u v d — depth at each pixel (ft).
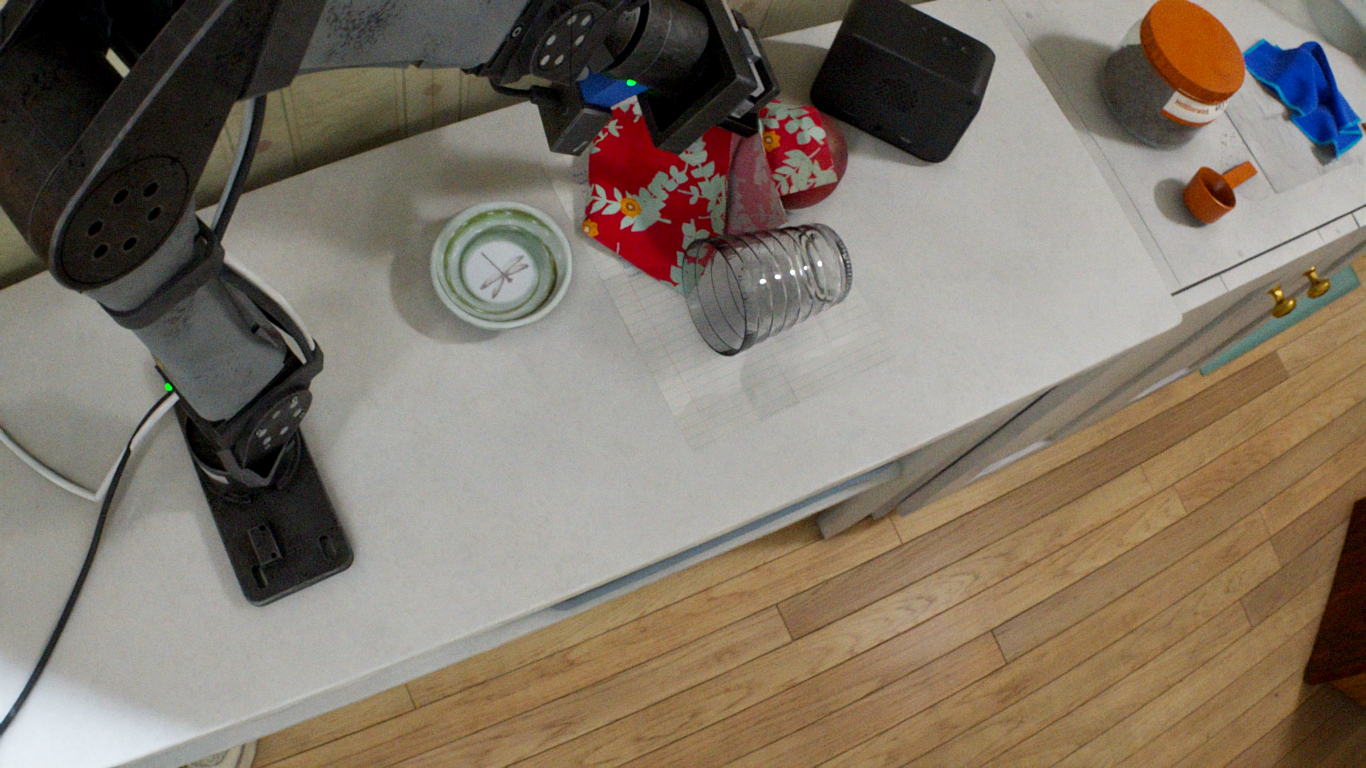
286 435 1.973
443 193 2.531
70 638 2.030
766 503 2.412
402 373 2.366
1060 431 4.923
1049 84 3.082
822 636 5.022
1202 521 5.594
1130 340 2.738
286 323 1.643
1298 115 3.225
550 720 4.680
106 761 1.960
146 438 2.209
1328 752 5.256
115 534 2.126
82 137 0.980
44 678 1.988
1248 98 3.259
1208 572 5.495
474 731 4.604
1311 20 3.521
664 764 4.698
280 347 1.773
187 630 2.091
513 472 2.336
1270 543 5.633
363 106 2.458
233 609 2.126
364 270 2.432
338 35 1.255
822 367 2.546
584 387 2.429
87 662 2.021
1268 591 5.527
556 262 2.469
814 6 2.913
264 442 1.908
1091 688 5.155
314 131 2.454
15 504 2.097
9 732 1.930
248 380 1.733
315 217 2.454
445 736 4.573
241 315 1.632
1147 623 5.329
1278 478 5.791
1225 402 5.891
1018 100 2.948
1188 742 5.142
